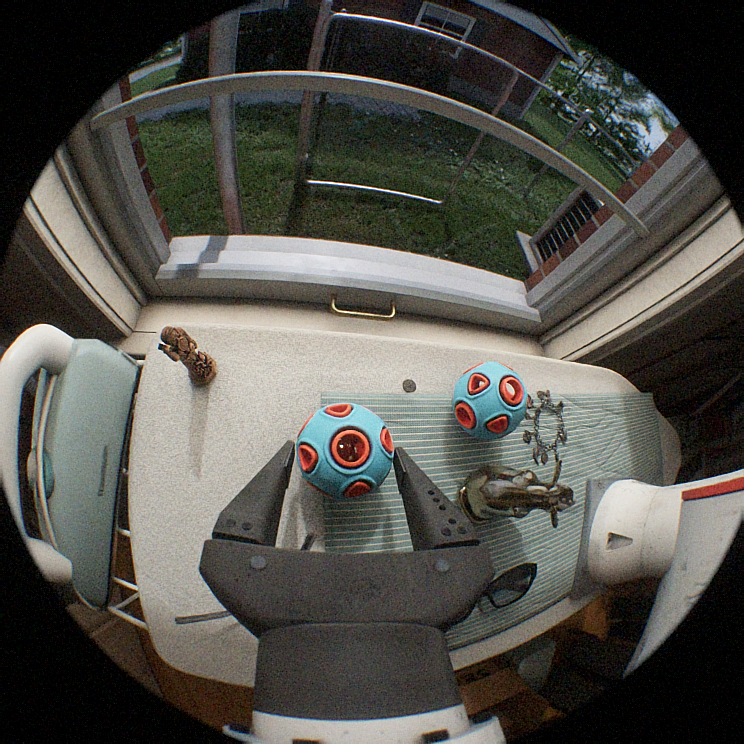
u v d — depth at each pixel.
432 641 0.052
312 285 0.417
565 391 0.296
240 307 0.430
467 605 0.067
